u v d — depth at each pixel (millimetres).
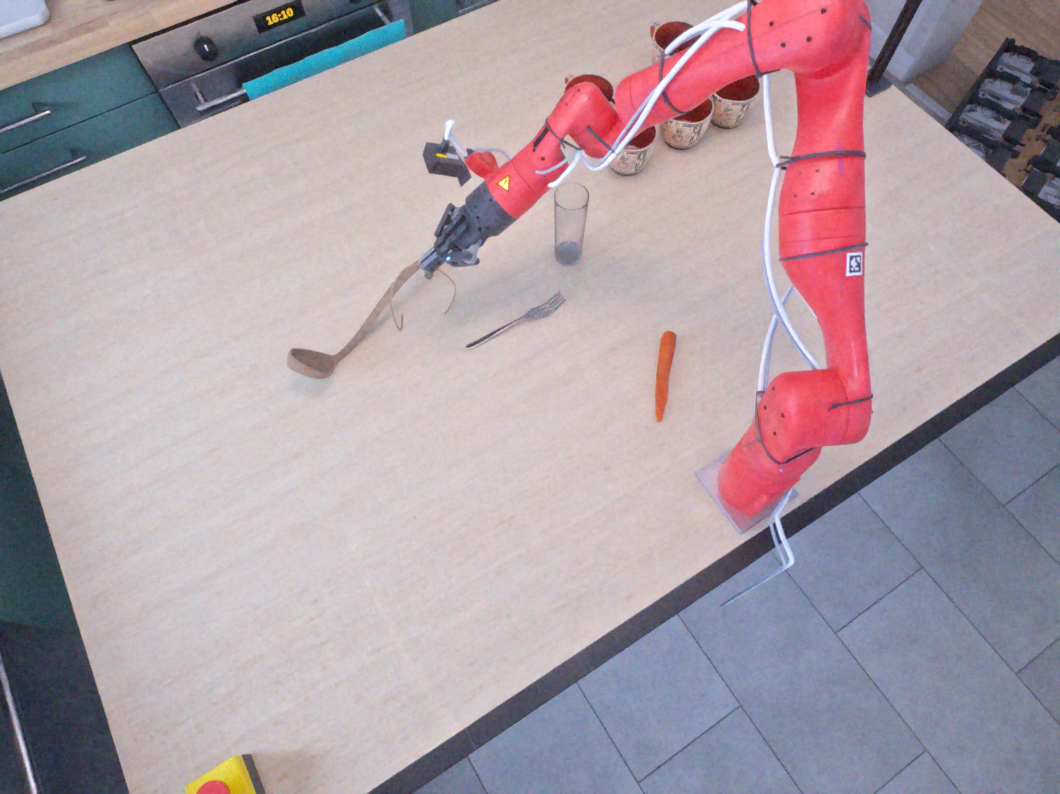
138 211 1324
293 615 995
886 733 1584
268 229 1302
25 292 1244
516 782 1547
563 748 1576
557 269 1256
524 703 945
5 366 1178
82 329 1209
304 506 1066
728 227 1295
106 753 1226
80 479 1088
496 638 979
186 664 967
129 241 1292
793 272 776
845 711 1604
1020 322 1199
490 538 1042
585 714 1606
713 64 782
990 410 1935
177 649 976
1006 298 1221
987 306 1214
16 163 1448
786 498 1024
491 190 990
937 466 1864
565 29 1541
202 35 1411
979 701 1611
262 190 1344
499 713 940
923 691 1621
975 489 1835
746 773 1551
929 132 1396
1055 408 1936
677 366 1167
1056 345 1182
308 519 1057
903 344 1182
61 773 1090
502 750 1575
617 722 1598
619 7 1572
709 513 1056
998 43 2591
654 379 1157
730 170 1356
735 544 1035
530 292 1235
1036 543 1771
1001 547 1767
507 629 984
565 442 1109
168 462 1099
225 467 1095
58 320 1218
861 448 1100
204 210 1323
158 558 1033
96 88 1419
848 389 769
